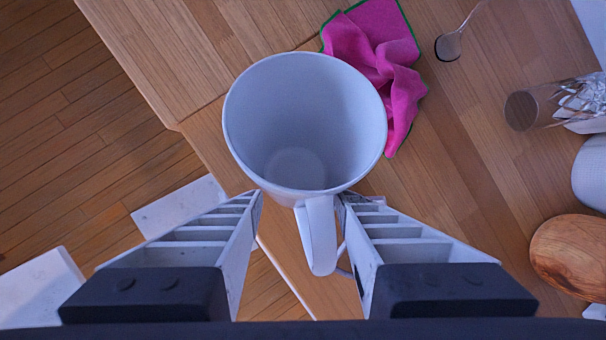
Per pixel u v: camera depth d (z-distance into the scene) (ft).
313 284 1.078
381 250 0.256
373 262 0.226
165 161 3.799
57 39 3.523
